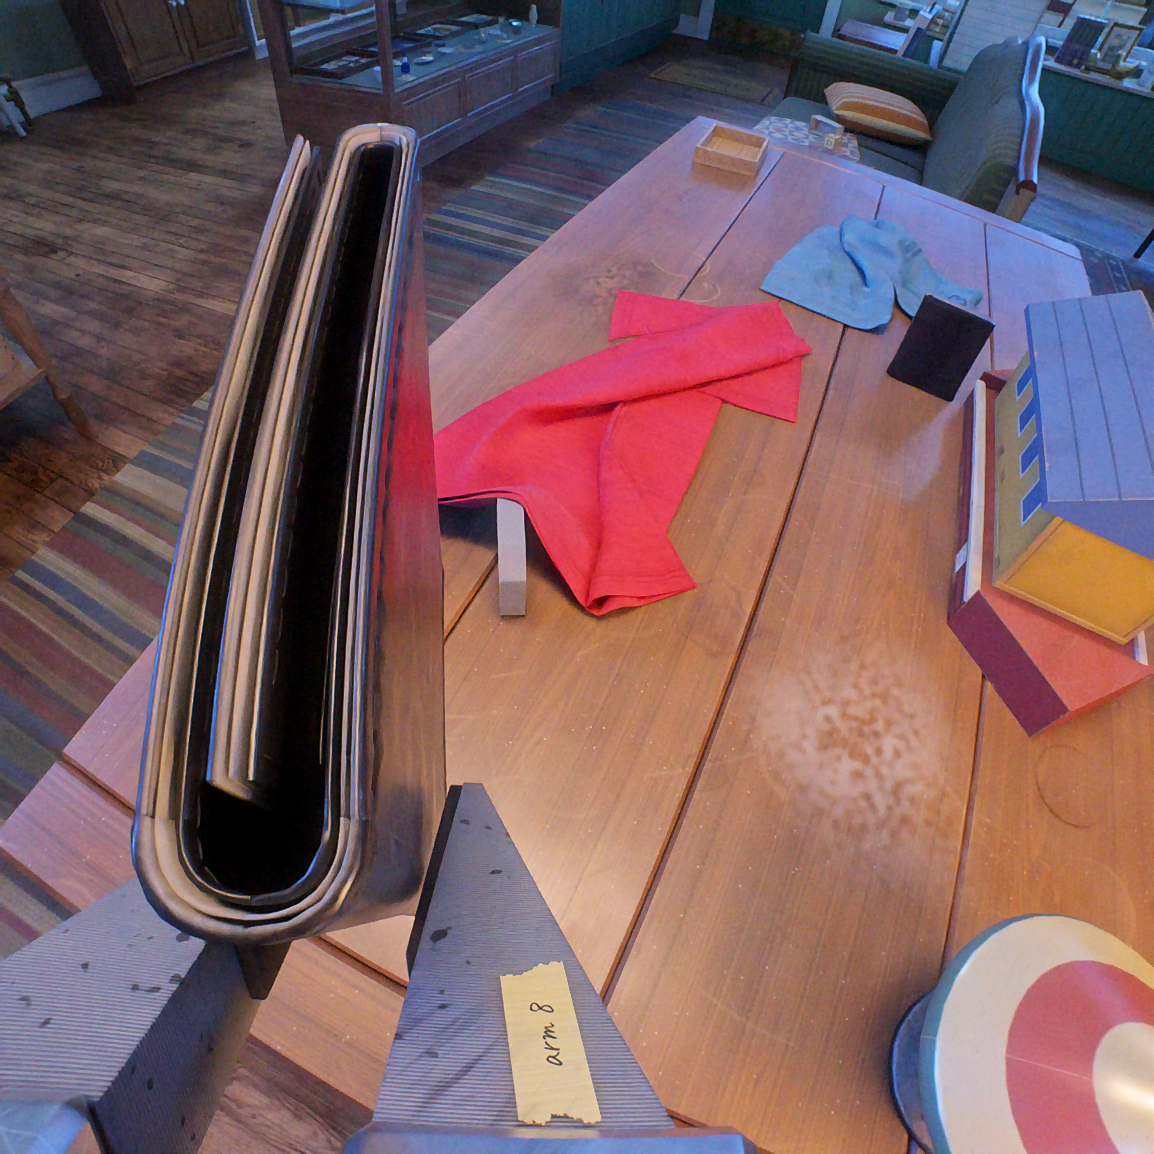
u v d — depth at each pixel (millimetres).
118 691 415
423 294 77
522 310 703
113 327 1836
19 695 1139
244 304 51
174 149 2666
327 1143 811
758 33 4425
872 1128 308
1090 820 422
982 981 266
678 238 837
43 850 349
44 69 2813
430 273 2079
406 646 60
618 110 3233
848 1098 317
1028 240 1020
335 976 334
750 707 456
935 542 563
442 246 2190
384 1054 314
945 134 1870
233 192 2404
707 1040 332
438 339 662
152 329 1837
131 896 62
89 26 2780
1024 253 981
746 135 1070
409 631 64
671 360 643
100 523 1397
